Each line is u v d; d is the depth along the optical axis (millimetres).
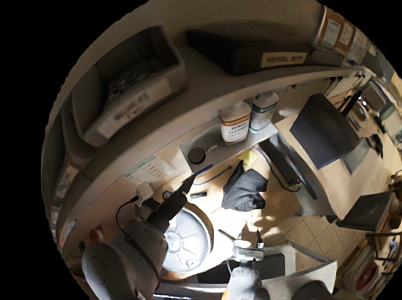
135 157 108
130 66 125
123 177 395
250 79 119
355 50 285
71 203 76
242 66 106
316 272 478
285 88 427
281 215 597
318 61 129
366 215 566
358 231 1180
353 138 391
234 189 601
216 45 97
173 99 110
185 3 68
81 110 54
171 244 476
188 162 443
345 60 406
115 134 92
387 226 934
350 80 729
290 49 99
